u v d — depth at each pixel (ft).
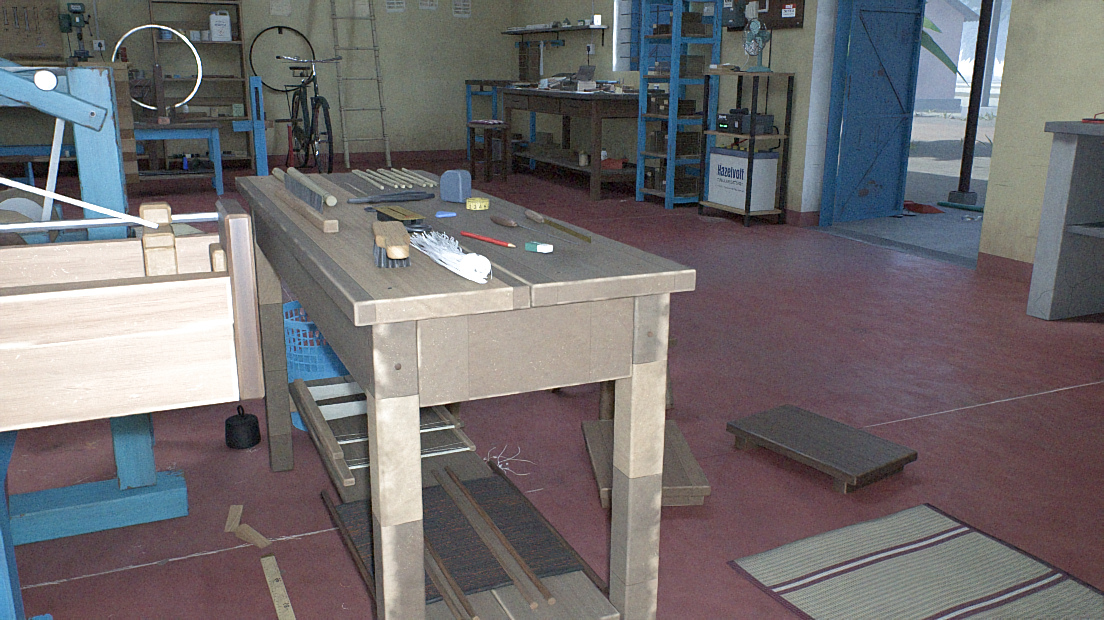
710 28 21.722
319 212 5.031
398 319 3.492
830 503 7.147
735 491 7.336
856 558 6.332
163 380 2.413
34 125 27.574
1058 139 11.981
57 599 5.787
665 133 22.577
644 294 3.929
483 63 32.764
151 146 27.116
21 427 2.300
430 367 3.692
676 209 21.806
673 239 18.016
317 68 30.492
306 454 7.964
